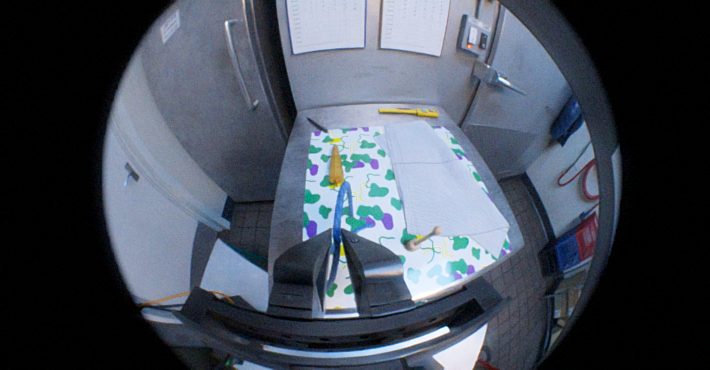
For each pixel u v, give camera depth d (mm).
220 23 177
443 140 425
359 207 295
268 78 461
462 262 223
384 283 60
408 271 223
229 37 214
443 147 380
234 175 774
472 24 256
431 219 276
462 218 271
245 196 974
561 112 495
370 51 389
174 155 499
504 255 218
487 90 461
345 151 385
